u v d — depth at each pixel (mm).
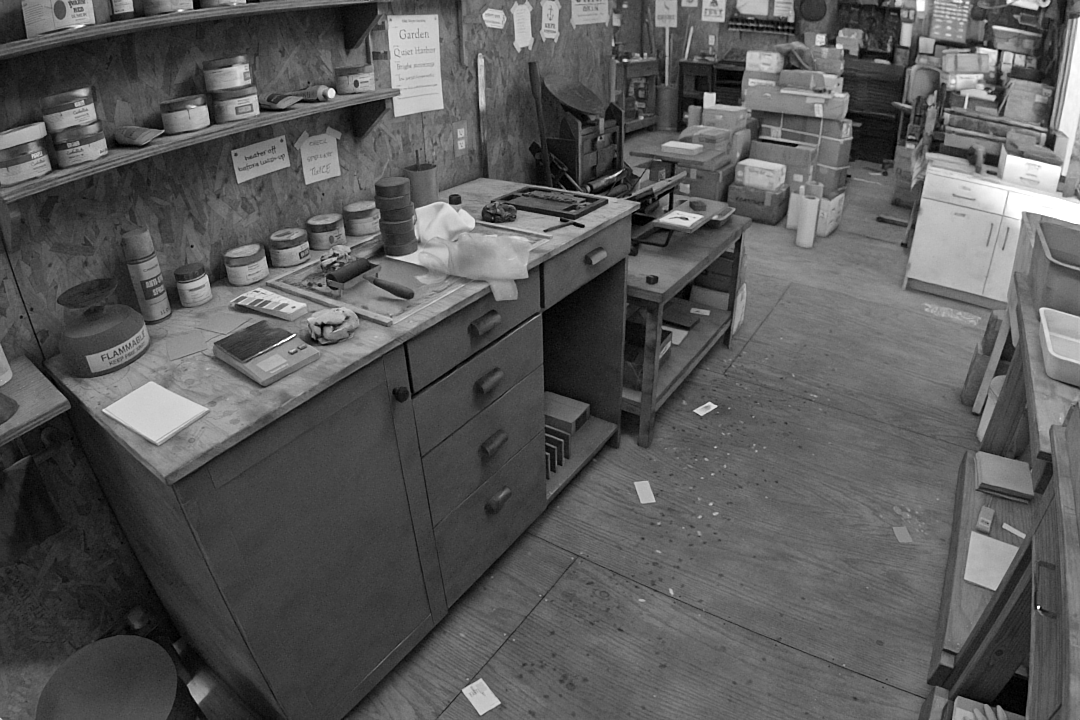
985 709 1061
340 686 1285
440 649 1593
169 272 1332
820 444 2310
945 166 3176
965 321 3188
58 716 931
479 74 2010
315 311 1268
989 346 2343
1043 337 1233
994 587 1415
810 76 4934
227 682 1440
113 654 1069
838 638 1568
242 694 1383
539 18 2199
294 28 1413
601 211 1802
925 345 2957
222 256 1442
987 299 3322
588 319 2144
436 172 1840
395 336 1166
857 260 3954
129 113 1143
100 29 907
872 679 1446
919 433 2339
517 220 1741
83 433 1159
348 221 1656
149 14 1027
